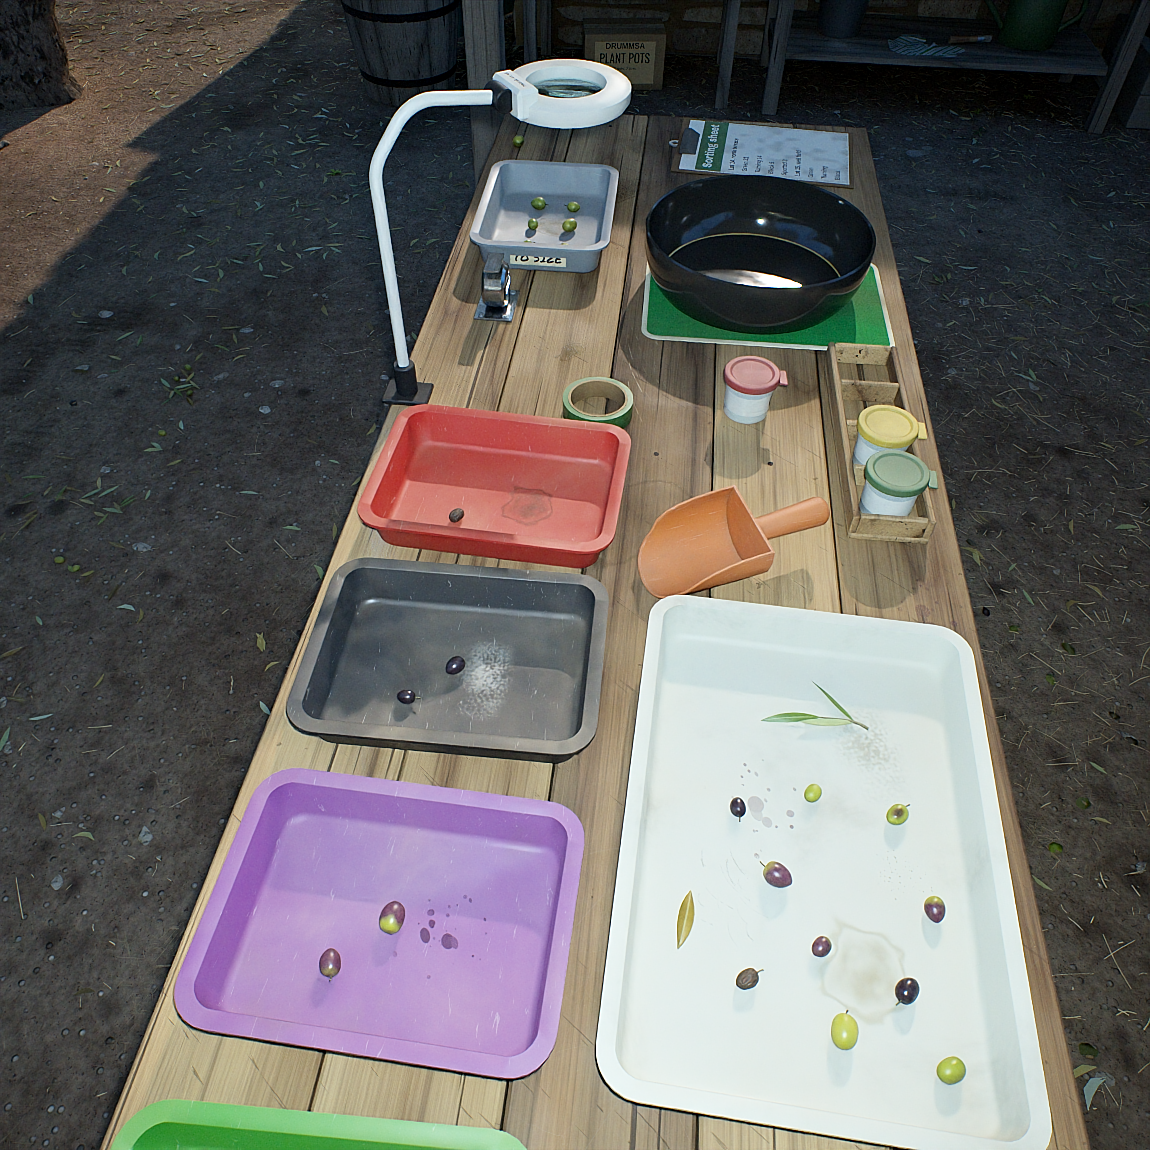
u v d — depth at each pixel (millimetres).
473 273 1416
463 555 1029
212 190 3396
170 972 731
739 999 717
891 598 993
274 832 790
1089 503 2344
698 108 3911
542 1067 688
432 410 1117
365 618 963
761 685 912
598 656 876
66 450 2441
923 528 1028
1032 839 1740
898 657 928
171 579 2146
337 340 2781
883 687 912
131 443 2461
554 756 837
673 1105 632
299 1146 630
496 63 2397
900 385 1182
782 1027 704
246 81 4060
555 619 964
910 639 910
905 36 3865
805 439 1166
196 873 1682
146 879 1674
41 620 2064
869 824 815
